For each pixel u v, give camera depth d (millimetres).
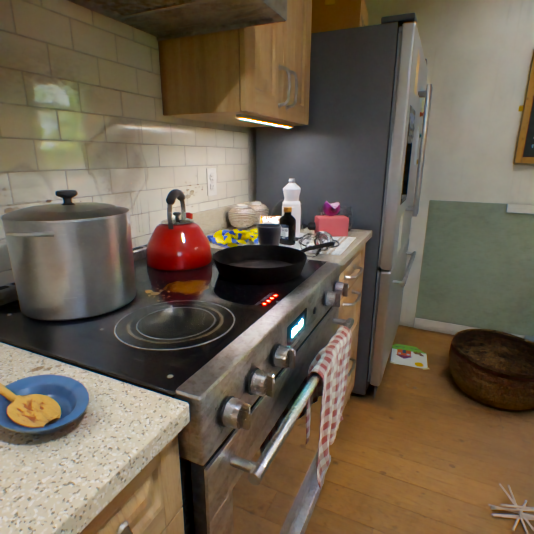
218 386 557
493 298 2574
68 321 756
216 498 588
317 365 871
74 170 1030
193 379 558
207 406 535
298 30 1483
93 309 766
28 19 875
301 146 1797
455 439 1728
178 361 609
